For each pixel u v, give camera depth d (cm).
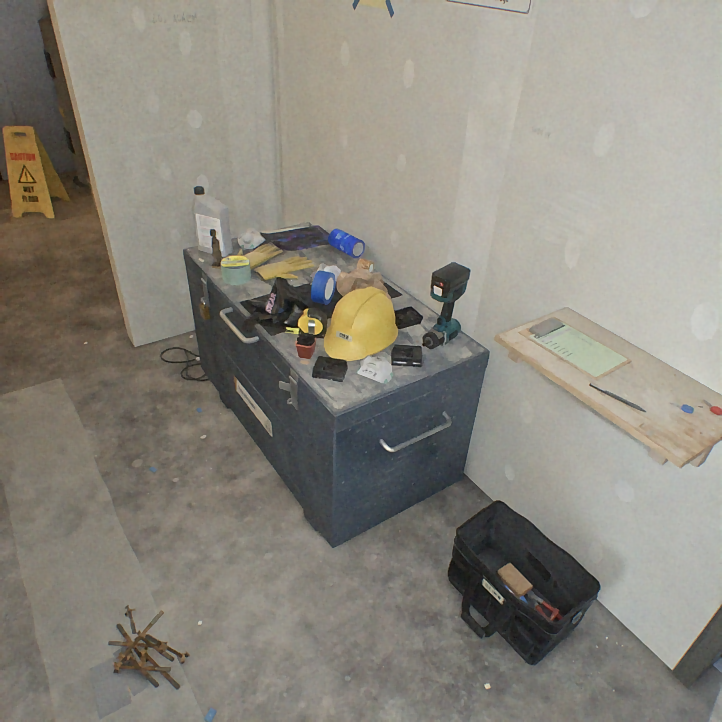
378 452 184.7
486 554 211.1
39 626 182.7
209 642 181.1
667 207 137.1
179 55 245.3
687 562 163.6
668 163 133.7
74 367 289.4
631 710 170.6
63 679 170.2
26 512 217.5
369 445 180.2
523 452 207.9
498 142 173.5
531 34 153.0
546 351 151.5
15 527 211.9
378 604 194.0
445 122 189.5
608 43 136.7
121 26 228.3
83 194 473.2
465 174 189.1
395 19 194.1
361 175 239.2
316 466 186.9
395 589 198.8
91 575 197.7
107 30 226.4
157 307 301.1
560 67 149.0
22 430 252.1
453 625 189.3
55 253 387.3
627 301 153.8
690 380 144.1
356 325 180.7
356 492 190.0
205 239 235.6
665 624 177.4
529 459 206.4
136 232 274.3
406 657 180.1
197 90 256.7
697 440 126.4
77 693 167.3
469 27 169.4
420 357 181.9
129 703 165.7
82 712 163.4
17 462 237.2
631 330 155.5
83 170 468.0
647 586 178.7
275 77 273.4
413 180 212.2
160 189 270.2
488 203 184.6
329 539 199.7
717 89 120.7
